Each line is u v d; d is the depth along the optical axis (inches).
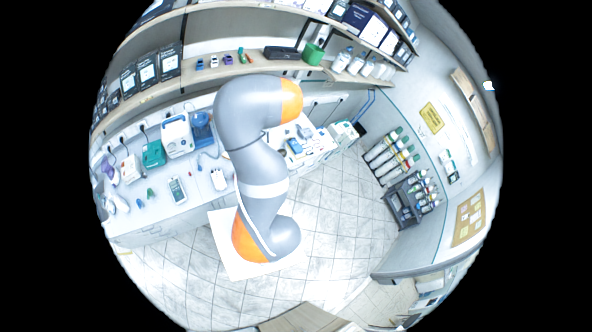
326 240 67.06
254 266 26.48
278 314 38.33
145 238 24.30
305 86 56.02
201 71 20.70
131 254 20.21
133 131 20.84
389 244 76.12
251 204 14.50
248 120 12.19
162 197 23.16
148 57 10.44
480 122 26.14
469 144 41.20
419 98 65.12
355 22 27.99
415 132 74.53
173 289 25.66
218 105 11.35
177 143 25.46
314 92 62.68
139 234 19.73
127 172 17.54
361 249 69.39
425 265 33.69
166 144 23.24
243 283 43.96
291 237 17.30
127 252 18.30
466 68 25.33
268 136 41.29
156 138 28.26
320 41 34.23
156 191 22.94
